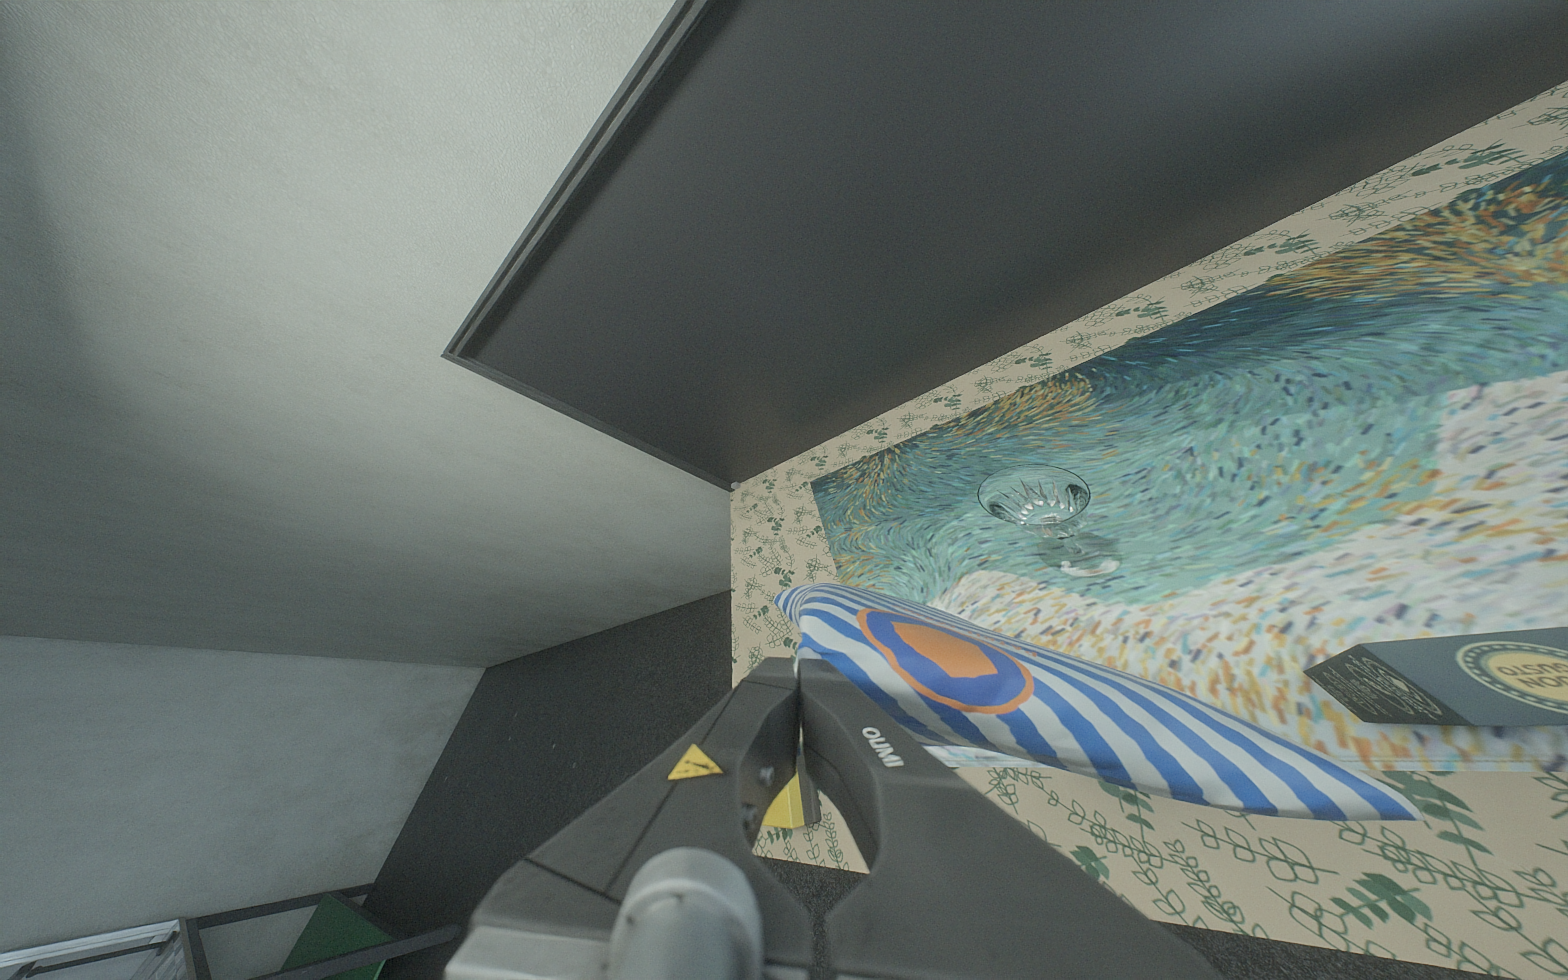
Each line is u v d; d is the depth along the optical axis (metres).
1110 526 0.380
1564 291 0.291
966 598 0.423
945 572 0.457
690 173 0.416
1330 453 0.315
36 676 1.739
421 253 0.508
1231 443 0.361
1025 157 0.414
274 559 1.236
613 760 1.457
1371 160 0.427
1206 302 0.468
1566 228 0.312
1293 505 0.309
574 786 1.500
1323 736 0.236
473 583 1.483
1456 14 0.339
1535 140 0.363
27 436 0.747
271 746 2.039
